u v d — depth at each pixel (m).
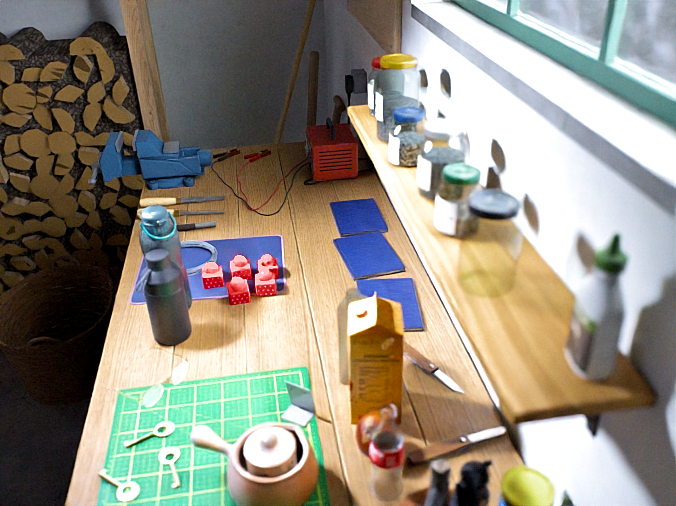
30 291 2.622
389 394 1.077
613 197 0.709
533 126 0.889
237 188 2.030
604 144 0.716
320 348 1.297
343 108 2.528
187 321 1.317
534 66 0.966
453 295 0.822
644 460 0.703
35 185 2.680
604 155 0.718
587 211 0.768
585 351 0.666
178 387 1.206
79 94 2.542
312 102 2.363
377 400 1.085
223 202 1.880
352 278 1.514
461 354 1.269
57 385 2.352
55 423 2.339
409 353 1.259
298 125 3.105
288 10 2.823
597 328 0.644
